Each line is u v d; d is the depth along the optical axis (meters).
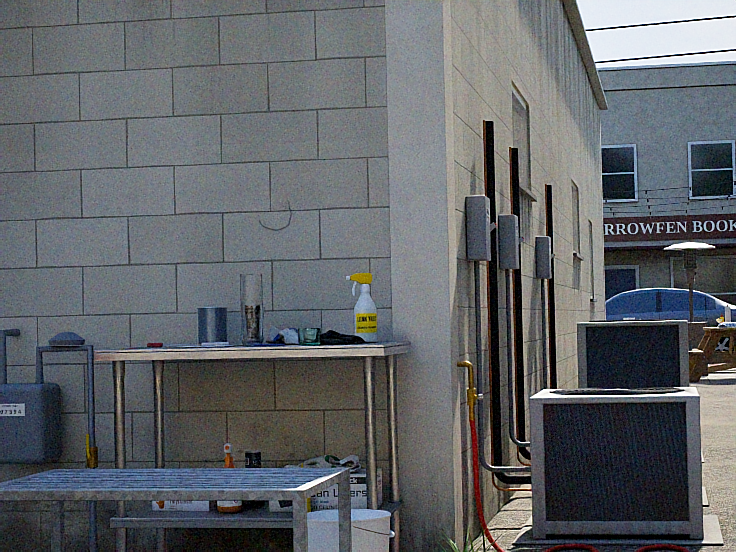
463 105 6.968
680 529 6.693
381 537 5.376
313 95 6.445
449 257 6.341
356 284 6.394
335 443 6.395
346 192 6.410
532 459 6.815
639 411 6.747
